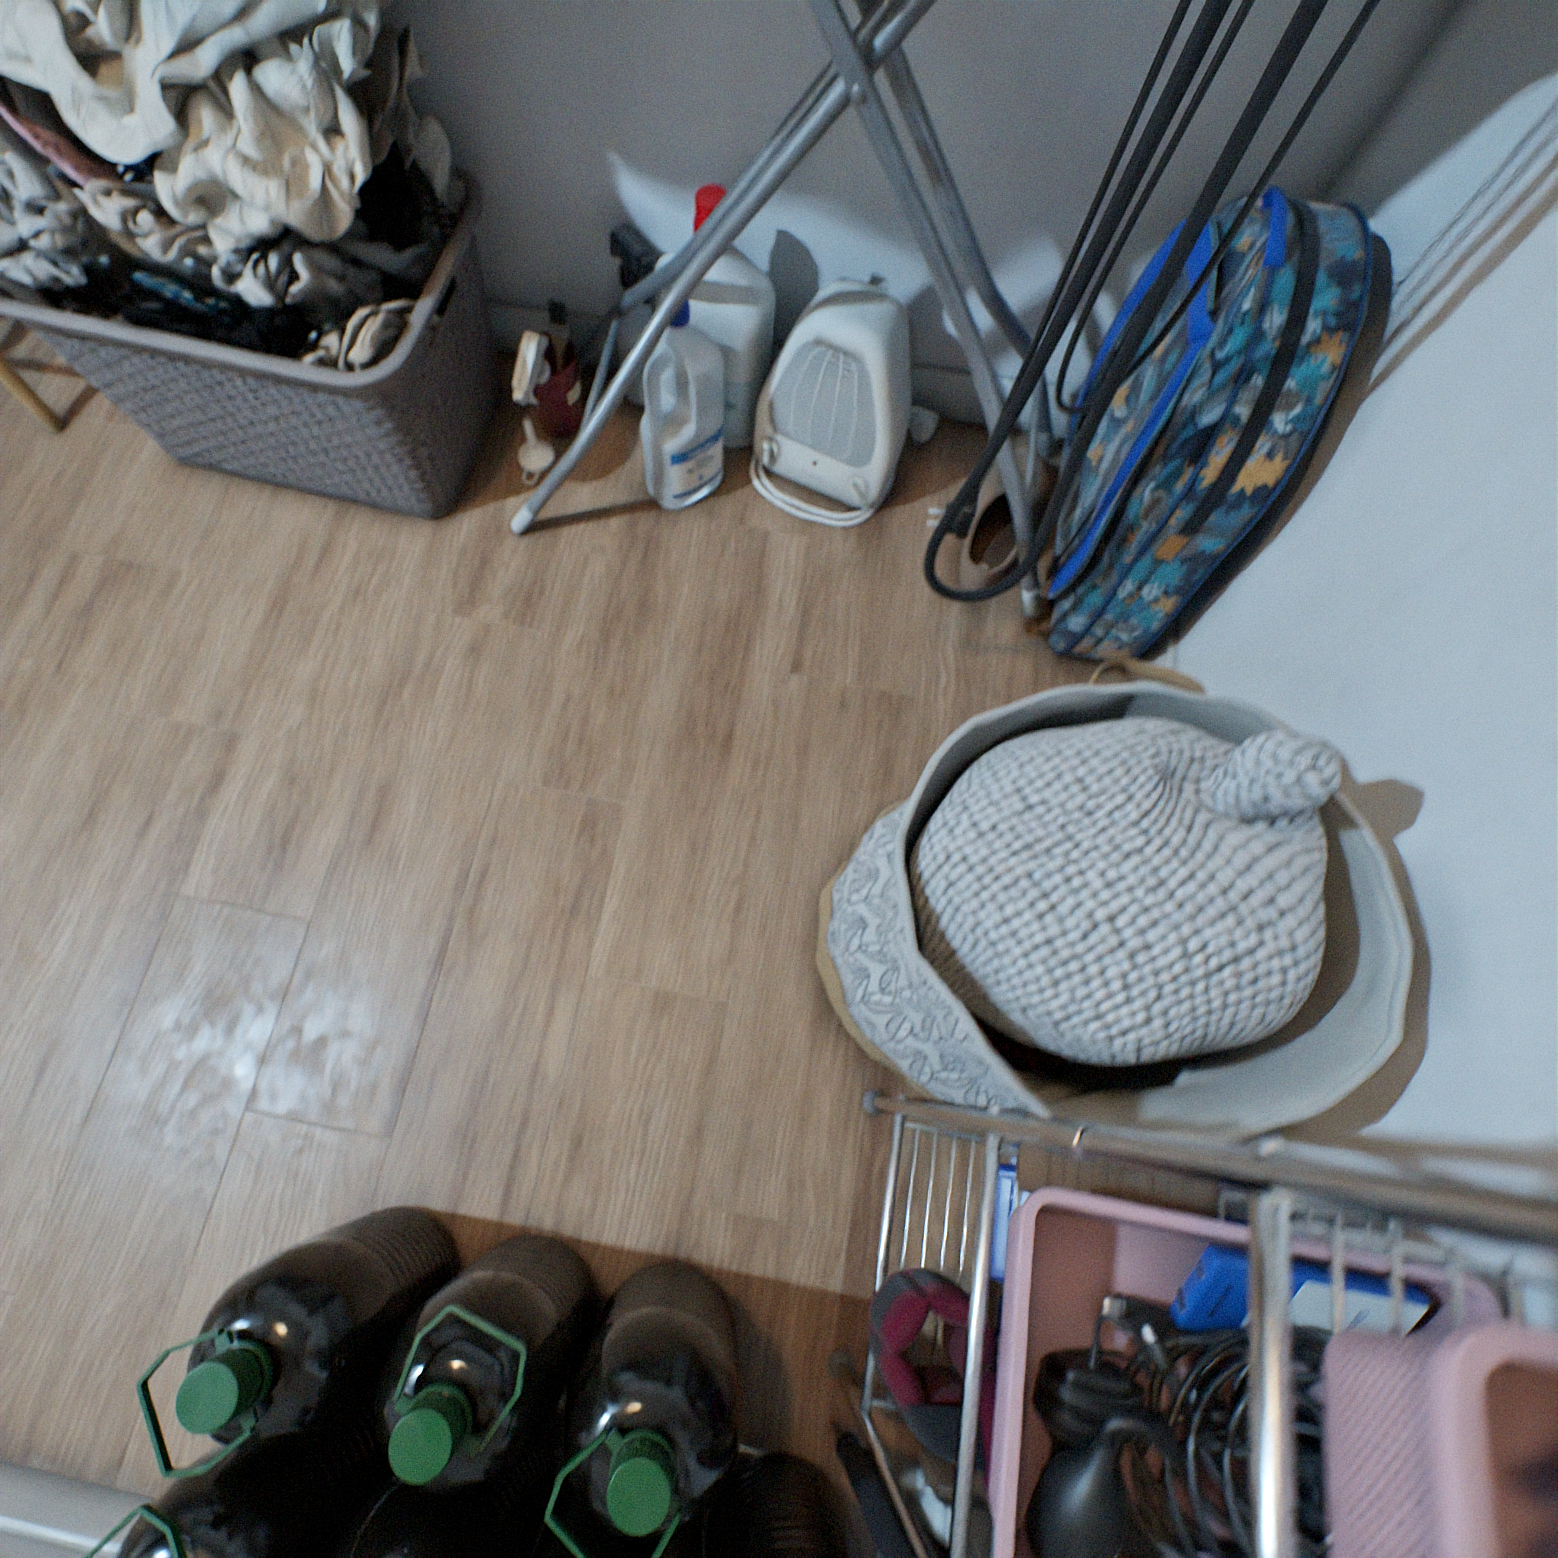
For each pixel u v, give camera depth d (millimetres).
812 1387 857
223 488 1206
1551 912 493
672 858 1034
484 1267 739
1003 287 1048
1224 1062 673
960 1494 470
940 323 1112
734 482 1212
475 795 1059
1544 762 515
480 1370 611
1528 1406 243
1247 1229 453
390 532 1183
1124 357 629
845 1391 784
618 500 1201
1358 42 763
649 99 920
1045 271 1019
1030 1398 482
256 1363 591
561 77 916
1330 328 715
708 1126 936
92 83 769
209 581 1157
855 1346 869
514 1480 720
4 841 1039
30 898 1016
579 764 1073
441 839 1041
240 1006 976
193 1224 904
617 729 1088
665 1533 568
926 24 810
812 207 999
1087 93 839
